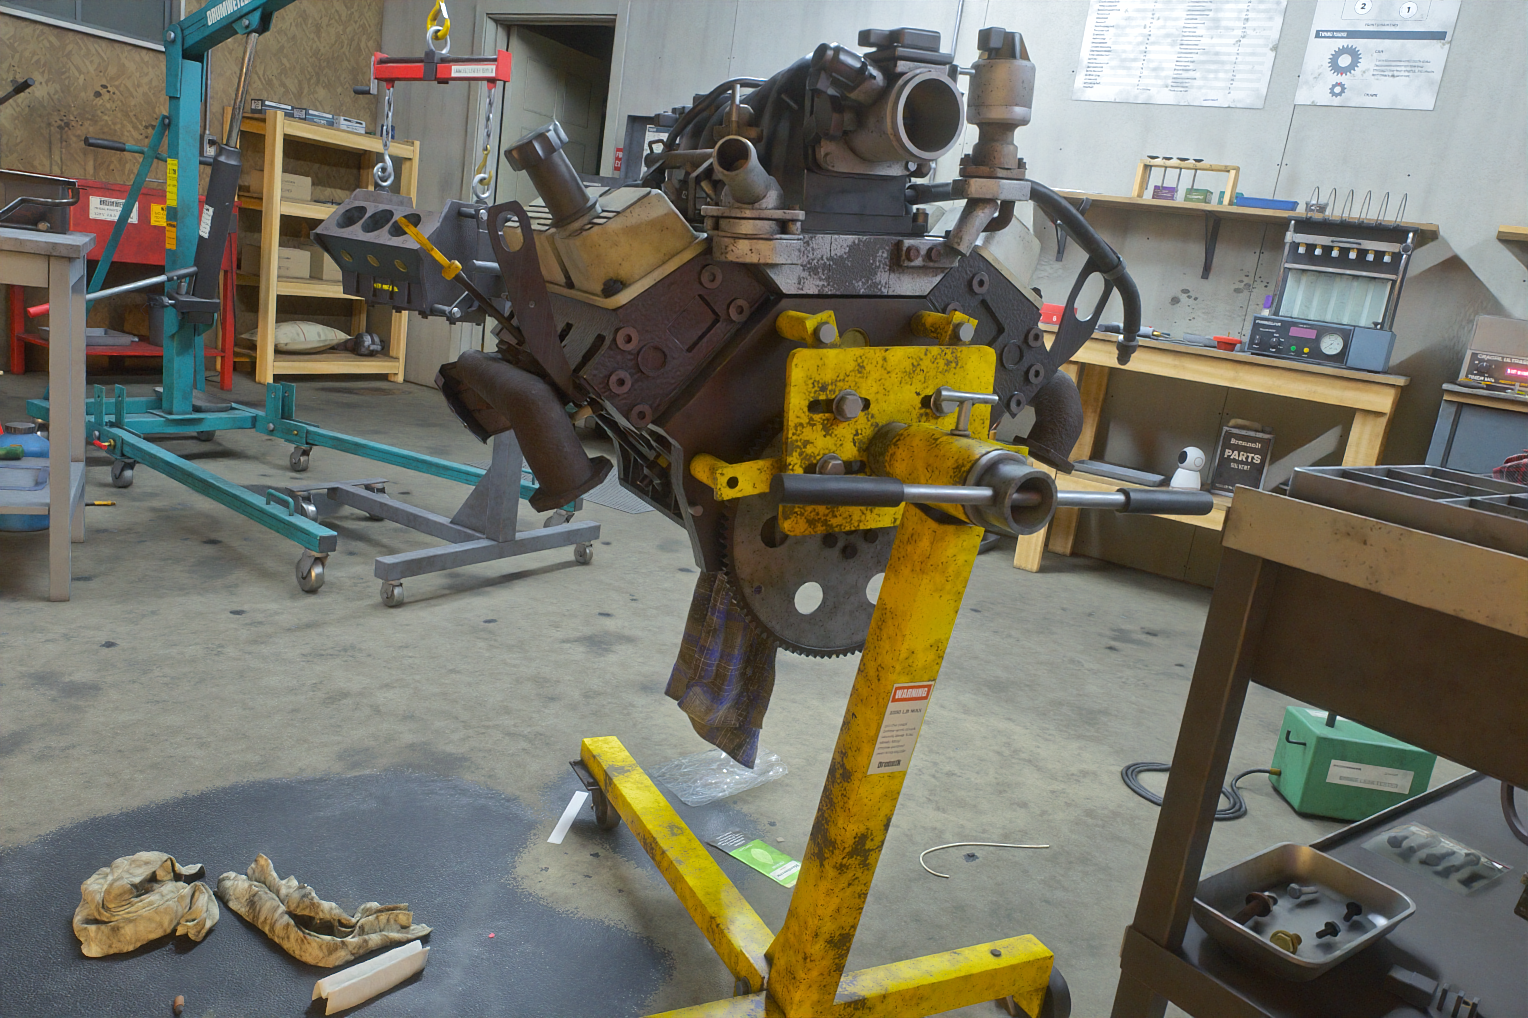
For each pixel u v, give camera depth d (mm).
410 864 1672
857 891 1208
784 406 1087
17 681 2075
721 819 1941
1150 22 4080
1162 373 3695
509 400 1109
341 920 1465
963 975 1381
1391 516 761
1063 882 1895
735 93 1094
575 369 1130
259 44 5679
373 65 3083
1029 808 2155
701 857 1563
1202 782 859
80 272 2647
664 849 1572
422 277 2808
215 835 1674
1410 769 2253
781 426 1154
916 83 1025
